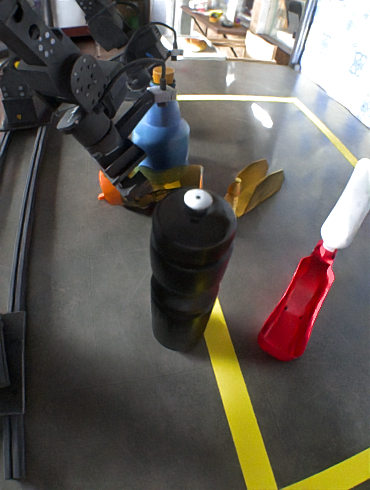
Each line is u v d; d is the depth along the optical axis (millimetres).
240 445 319
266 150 711
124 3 504
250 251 507
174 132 516
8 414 292
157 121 502
